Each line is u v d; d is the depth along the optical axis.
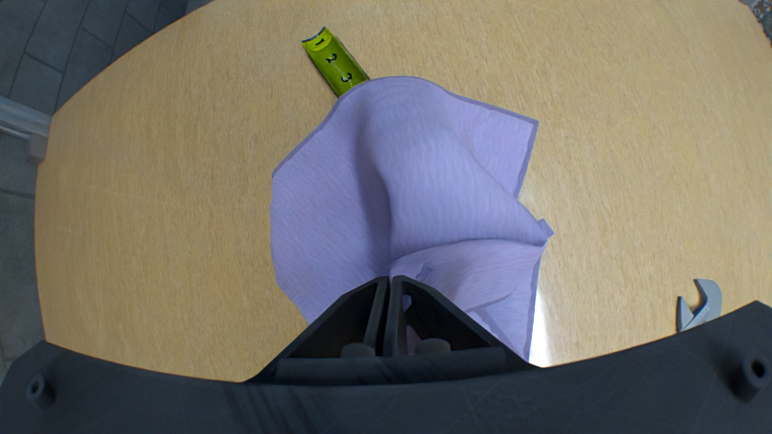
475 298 0.164
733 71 0.227
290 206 0.256
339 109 0.253
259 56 0.281
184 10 1.238
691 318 0.207
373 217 0.246
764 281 0.204
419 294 0.084
